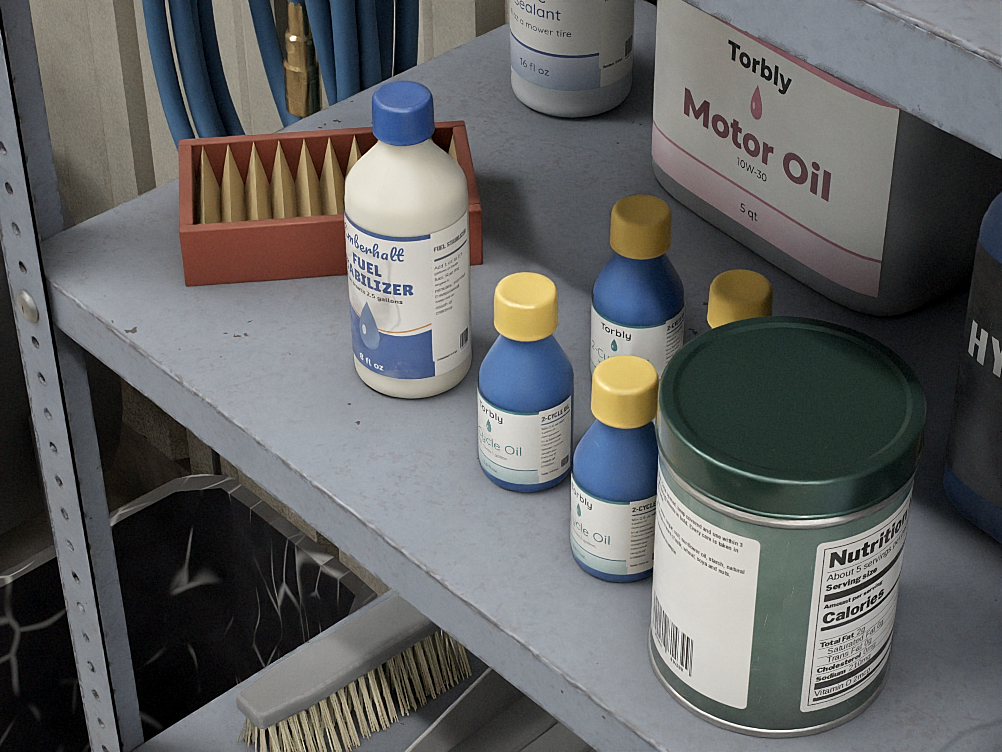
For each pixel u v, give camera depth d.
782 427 0.841
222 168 1.192
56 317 1.160
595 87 1.246
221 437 1.075
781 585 0.849
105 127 2.015
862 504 0.829
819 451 0.830
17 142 1.093
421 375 1.056
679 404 0.852
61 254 1.163
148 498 1.768
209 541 1.804
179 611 1.832
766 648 0.871
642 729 0.904
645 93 1.281
